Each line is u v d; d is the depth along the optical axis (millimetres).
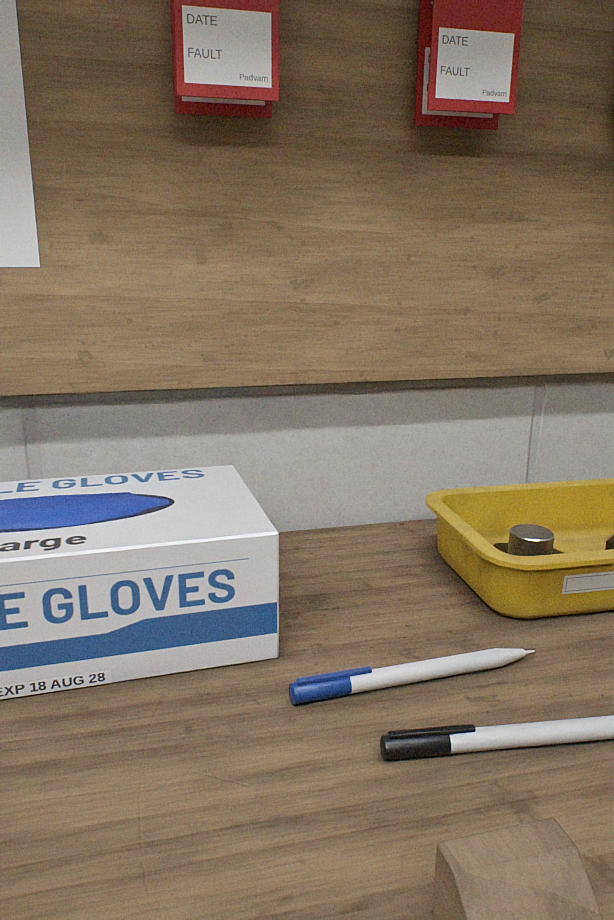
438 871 215
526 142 528
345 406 572
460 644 419
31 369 488
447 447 605
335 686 365
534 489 551
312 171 497
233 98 438
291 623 441
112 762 322
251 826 287
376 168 507
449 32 458
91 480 460
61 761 322
